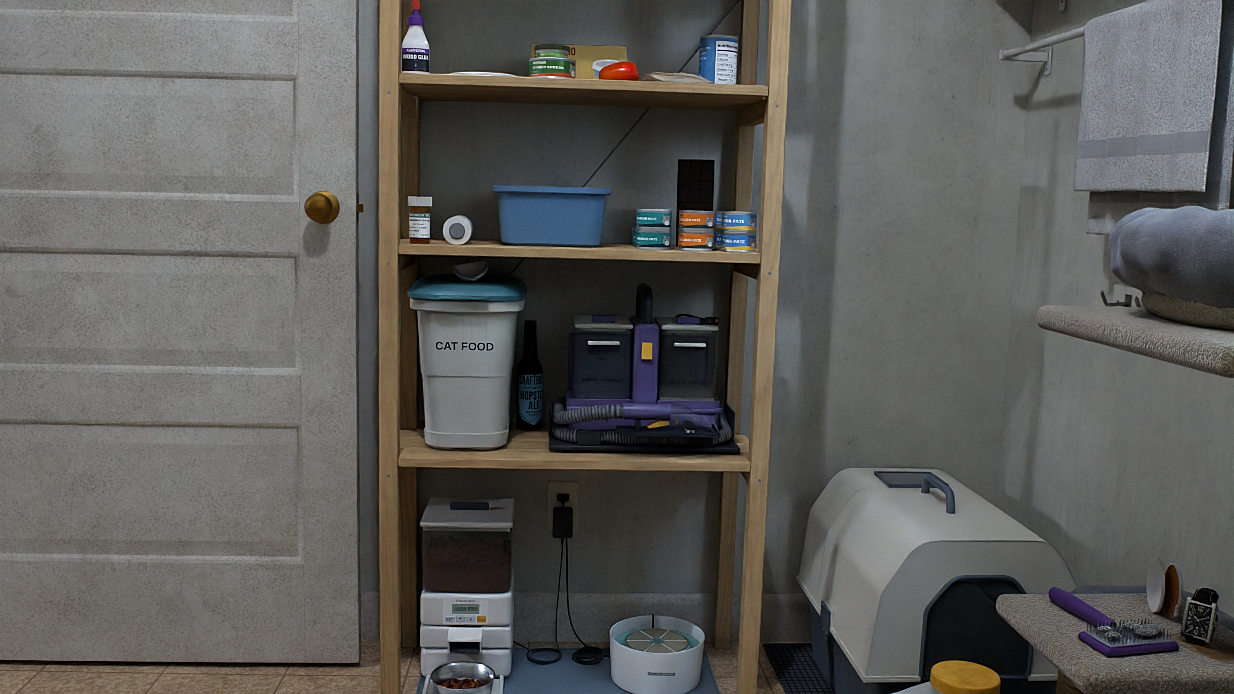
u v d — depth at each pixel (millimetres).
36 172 2017
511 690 2128
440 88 1937
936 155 2286
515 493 2338
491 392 2000
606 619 2377
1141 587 1575
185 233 2053
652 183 2260
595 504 2352
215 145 2036
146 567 2140
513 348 2029
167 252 2057
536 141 2233
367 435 2301
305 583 2169
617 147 2245
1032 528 2217
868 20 2237
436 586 2131
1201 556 1635
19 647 2143
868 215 2296
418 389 2268
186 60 2007
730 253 1939
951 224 2309
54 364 2076
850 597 1973
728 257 1939
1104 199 1802
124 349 2077
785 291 2309
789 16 1885
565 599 2367
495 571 2133
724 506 2314
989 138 2287
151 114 2018
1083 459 2011
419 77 1863
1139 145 1610
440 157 2226
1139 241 1087
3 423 2084
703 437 1987
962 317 2340
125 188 2039
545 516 2349
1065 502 2078
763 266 1945
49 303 2054
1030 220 2256
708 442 2040
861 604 1908
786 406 2346
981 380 2363
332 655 2195
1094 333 1144
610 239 2271
